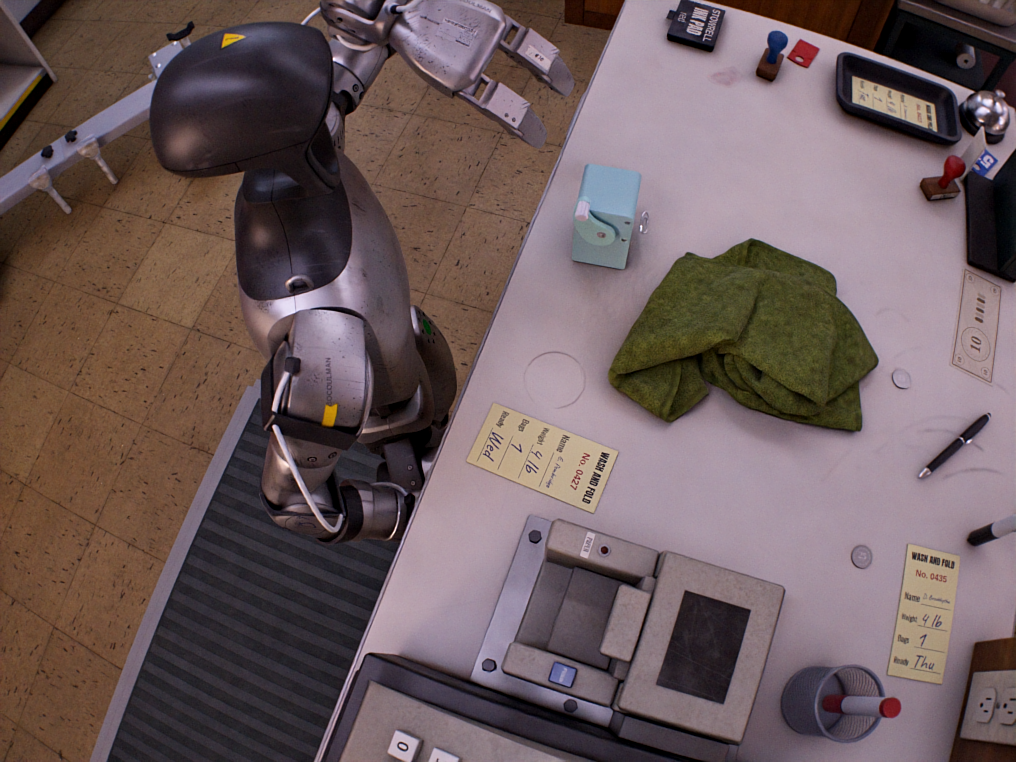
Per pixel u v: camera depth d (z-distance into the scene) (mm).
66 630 1534
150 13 2481
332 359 534
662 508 675
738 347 685
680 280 737
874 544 645
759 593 530
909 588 622
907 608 615
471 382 737
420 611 649
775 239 788
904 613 613
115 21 2491
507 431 713
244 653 1504
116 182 2069
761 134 853
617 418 713
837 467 679
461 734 465
